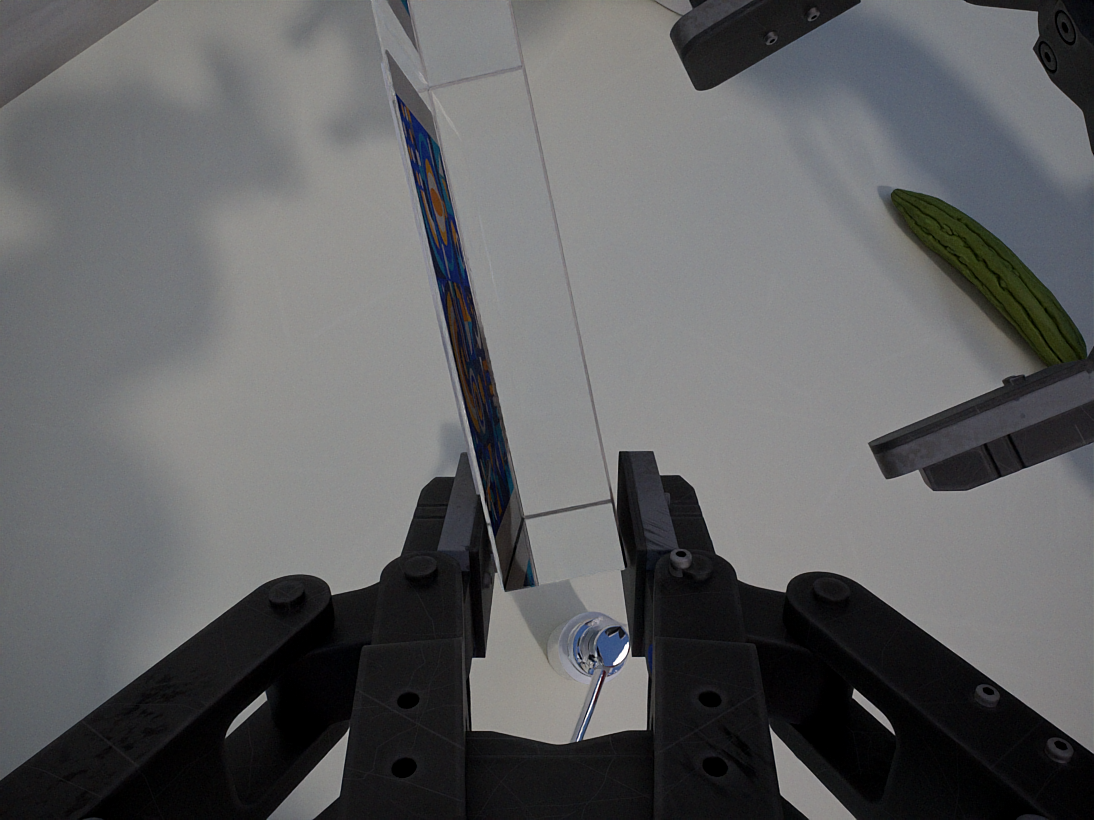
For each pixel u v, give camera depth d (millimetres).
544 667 461
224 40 589
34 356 496
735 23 143
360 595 115
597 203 568
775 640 105
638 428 515
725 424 521
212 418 493
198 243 532
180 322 512
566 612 472
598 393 520
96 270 519
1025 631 491
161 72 575
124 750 82
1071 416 126
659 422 517
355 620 110
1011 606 496
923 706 87
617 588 480
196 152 555
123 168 546
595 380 523
